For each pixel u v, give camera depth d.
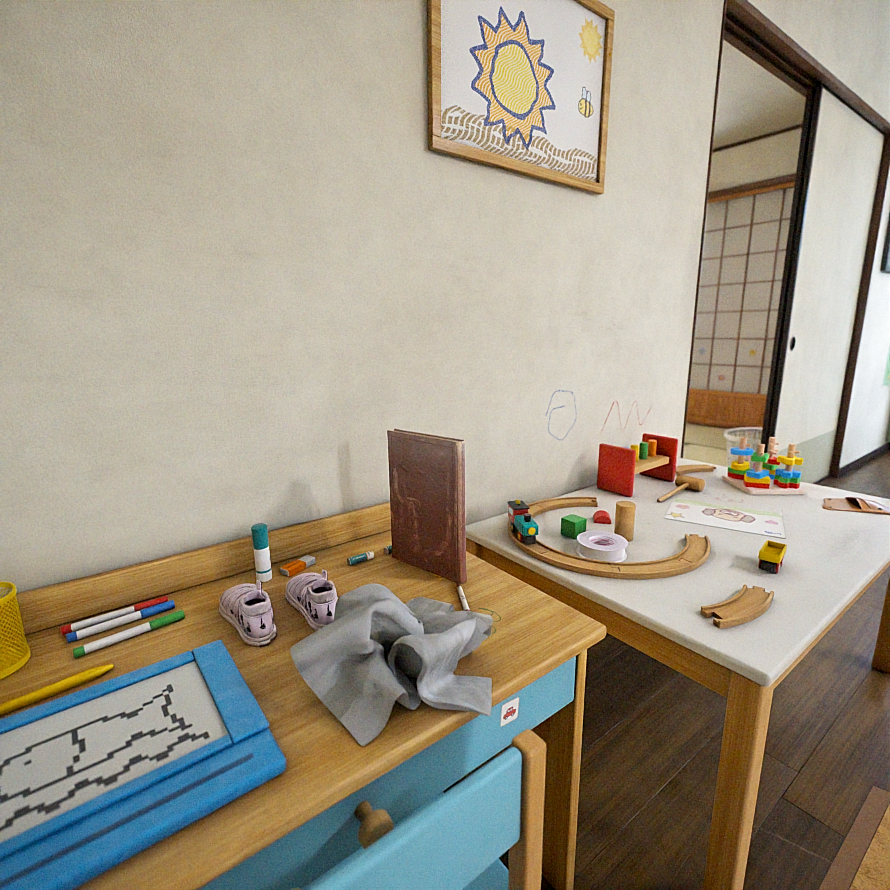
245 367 0.828
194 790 0.435
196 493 0.815
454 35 0.950
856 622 1.544
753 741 0.686
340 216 0.882
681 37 1.379
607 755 1.077
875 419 3.302
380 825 0.477
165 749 0.478
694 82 1.451
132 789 0.432
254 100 0.769
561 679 0.688
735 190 4.118
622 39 1.239
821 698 1.233
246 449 0.851
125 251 0.703
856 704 1.212
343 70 0.842
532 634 0.679
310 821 0.470
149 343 0.739
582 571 0.925
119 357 0.720
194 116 0.726
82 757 0.470
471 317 1.098
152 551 0.789
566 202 1.217
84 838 0.395
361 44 0.853
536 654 0.637
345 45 0.838
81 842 0.392
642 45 1.287
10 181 0.621
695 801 0.970
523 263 1.165
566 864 0.788
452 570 0.820
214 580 0.836
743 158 4.117
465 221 1.046
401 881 0.414
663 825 0.925
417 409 1.052
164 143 0.709
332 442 0.946
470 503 1.192
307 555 0.901
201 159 0.740
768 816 0.939
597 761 1.063
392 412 1.016
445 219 1.015
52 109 0.633
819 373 2.601
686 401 1.733
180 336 0.762
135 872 0.386
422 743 0.512
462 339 1.094
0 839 0.395
